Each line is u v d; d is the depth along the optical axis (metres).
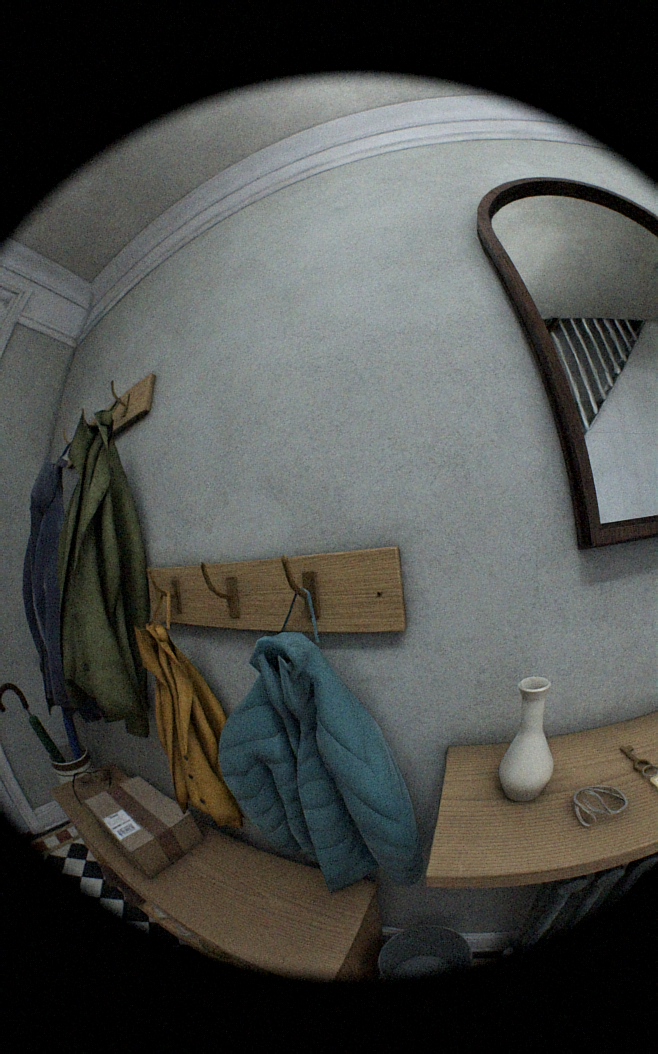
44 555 0.622
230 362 0.549
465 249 0.402
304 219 0.536
